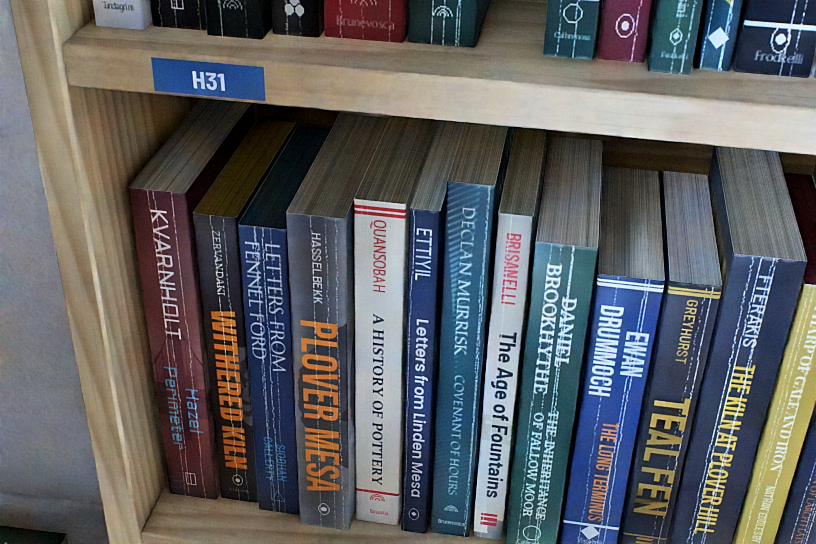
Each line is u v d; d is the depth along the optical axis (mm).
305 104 409
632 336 479
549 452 514
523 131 526
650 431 502
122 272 500
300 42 420
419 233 464
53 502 953
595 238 457
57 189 449
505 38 429
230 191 504
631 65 407
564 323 472
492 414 516
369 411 528
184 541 557
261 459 555
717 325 467
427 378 507
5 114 748
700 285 455
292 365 518
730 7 391
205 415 548
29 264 816
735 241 455
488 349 496
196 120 543
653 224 502
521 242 462
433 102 400
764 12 390
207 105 559
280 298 497
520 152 507
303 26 423
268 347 514
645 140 652
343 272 476
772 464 504
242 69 405
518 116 397
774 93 387
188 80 412
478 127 497
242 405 543
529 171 490
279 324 505
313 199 475
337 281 479
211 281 504
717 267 467
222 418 550
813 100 383
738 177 506
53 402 892
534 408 501
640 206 517
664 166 659
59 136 435
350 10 418
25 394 892
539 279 462
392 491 555
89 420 520
